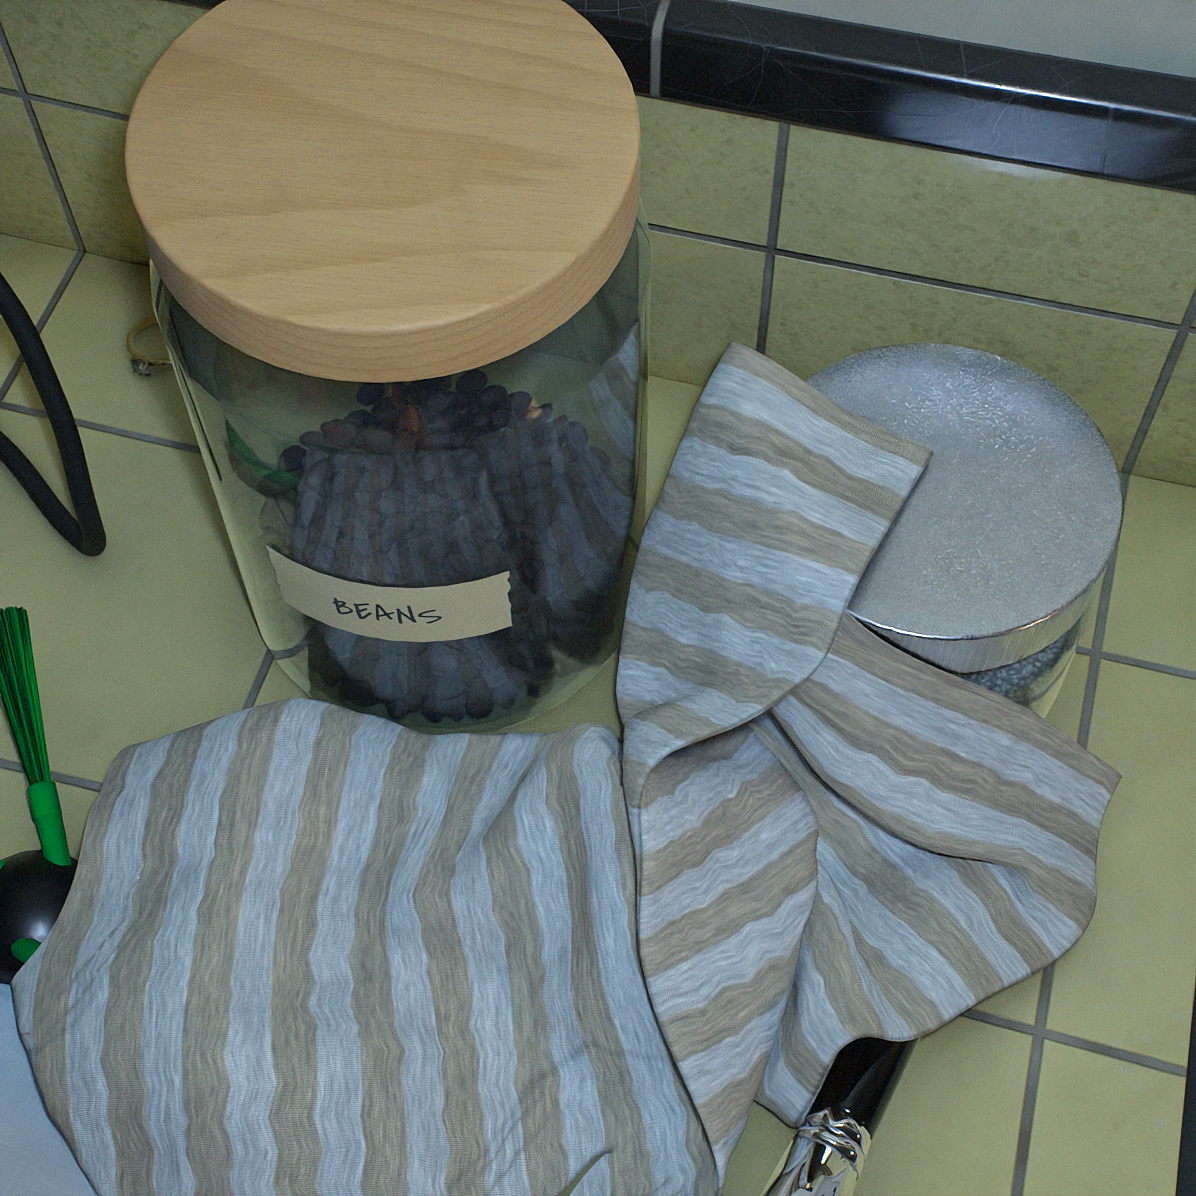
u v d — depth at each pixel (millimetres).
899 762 434
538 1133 423
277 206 362
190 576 513
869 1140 413
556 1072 430
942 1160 427
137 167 368
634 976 419
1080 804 456
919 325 500
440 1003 434
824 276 495
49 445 538
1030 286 477
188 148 370
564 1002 428
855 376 453
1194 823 471
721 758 454
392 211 361
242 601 509
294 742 455
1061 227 458
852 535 419
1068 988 448
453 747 461
